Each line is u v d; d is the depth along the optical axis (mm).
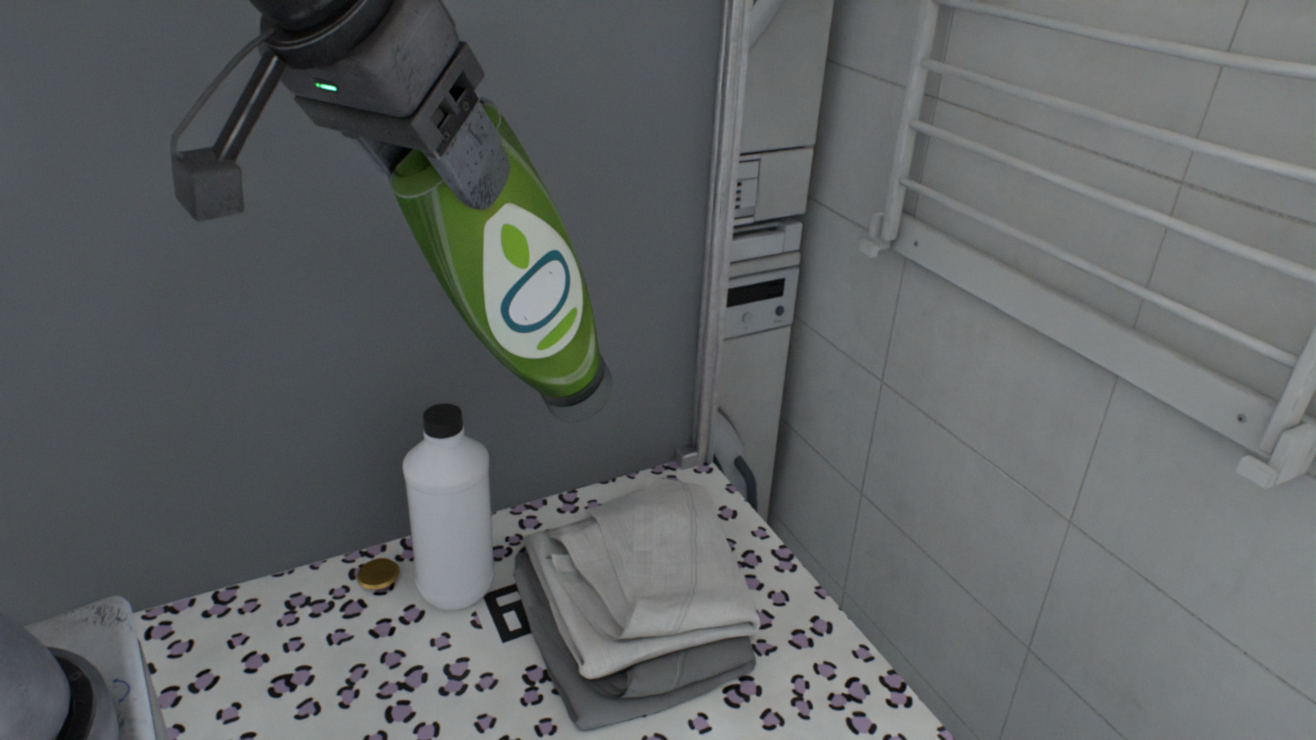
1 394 623
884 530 1399
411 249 714
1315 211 779
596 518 816
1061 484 1071
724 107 775
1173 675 982
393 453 788
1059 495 1077
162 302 644
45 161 576
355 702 674
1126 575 1012
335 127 474
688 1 735
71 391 642
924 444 1278
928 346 1234
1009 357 1108
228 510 738
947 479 1248
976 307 1142
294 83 451
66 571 698
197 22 581
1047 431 1076
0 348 611
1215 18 824
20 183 576
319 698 676
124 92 579
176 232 629
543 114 718
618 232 799
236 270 659
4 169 569
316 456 755
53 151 576
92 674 436
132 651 481
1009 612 1188
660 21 731
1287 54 779
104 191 598
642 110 758
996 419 1146
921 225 1187
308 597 764
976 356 1157
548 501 889
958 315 1173
